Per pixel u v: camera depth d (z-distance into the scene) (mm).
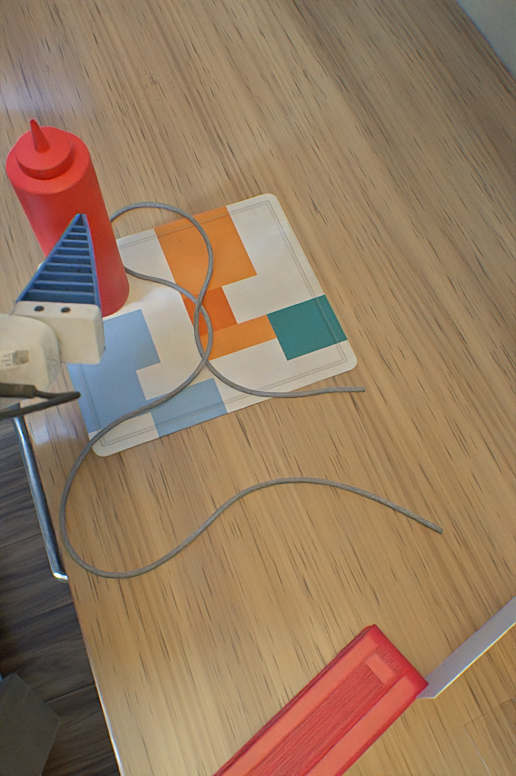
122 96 691
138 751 452
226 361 567
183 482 527
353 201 637
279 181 647
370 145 664
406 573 498
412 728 457
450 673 416
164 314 586
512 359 569
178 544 507
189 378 554
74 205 458
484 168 652
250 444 539
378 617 486
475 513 516
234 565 501
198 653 477
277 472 530
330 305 591
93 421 546
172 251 612
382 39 723
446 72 703
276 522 514
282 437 542
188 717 460
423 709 462
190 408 550
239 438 541
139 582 496
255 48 718
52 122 677
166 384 559
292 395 551
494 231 622
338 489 524
